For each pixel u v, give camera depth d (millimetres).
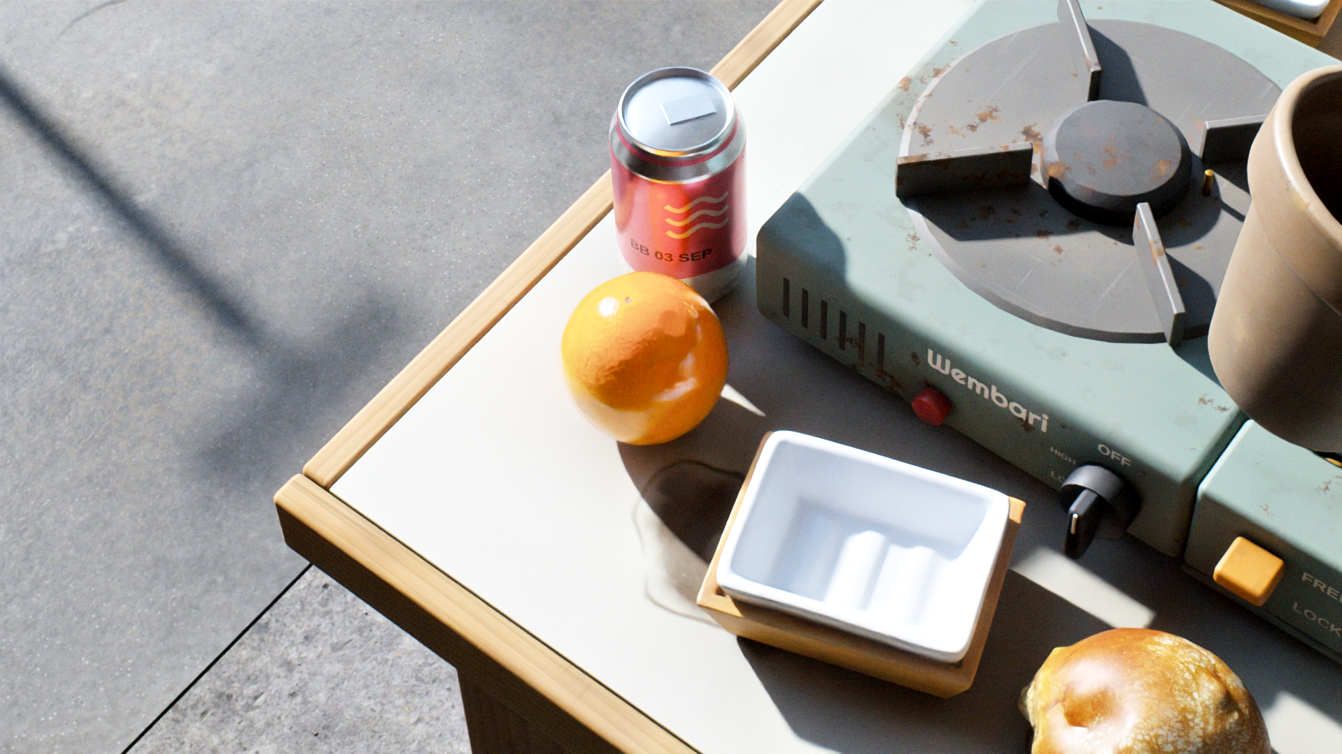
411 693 2005
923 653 1023
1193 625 1076
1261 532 1026
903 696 1057
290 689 2011
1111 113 1168
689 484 1138
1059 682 1009
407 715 1991
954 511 1078
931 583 1070
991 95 1199
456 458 1153
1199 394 1070
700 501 1131
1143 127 1160
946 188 1154
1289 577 1032
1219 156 1162
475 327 1208
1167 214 1142
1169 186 1136
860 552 1080
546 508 1131
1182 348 1088
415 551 1118
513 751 1285
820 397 1171
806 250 1137
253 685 2015
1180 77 1204
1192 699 985
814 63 1329
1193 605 1083
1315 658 1063
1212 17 1235
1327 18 1287
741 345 1195
